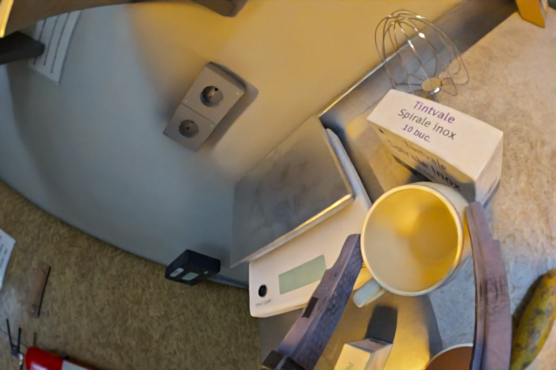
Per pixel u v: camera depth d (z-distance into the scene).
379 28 0.269
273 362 0.079
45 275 0.437
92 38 0.218
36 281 0.391
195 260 0.606
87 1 0.099
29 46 0.132
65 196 0.509
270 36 0.288
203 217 0.633
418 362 0.143
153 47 0.272
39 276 0.412
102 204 0.555
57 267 0.503
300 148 0.341
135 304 0.688
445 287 0.164
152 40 0.261
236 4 0.240
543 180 0.096
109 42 0.238
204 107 0.337
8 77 0.157
